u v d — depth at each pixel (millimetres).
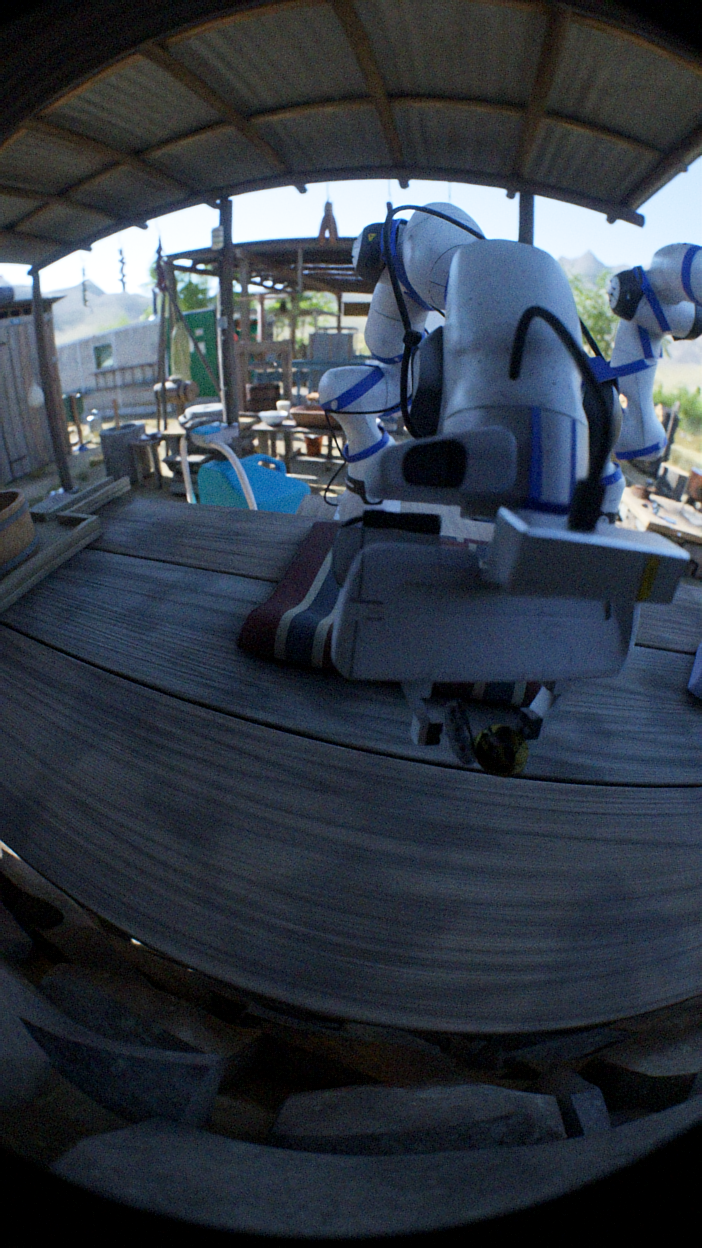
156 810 266
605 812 252
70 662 395
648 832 226
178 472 2896
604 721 333
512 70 406
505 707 360
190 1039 136
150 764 302
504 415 167
